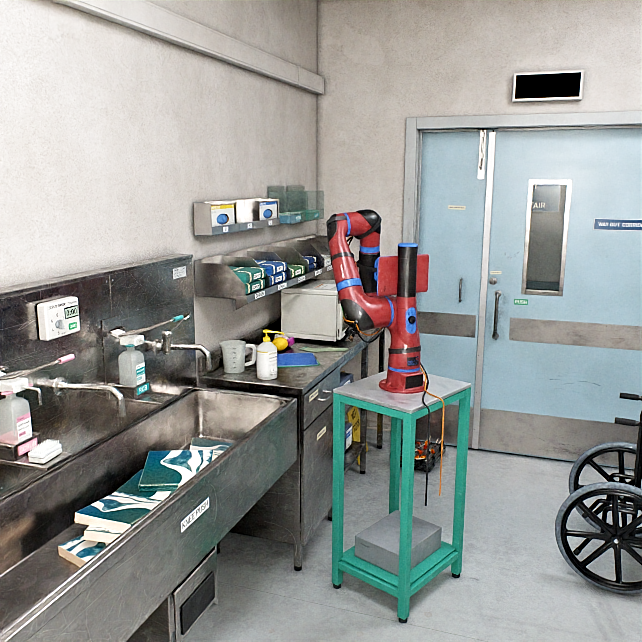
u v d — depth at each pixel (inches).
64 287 82.92
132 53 97.57
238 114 130.54
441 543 122.34
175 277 107.07
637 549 131.67
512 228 165.49
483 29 155.19
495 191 165.13
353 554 118.64
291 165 158.05
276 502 122.73
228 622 109.53
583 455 135.69
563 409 169.89
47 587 73.17
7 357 75.01
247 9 130.95
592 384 166.37
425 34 159.61
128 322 96.03
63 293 82.83
